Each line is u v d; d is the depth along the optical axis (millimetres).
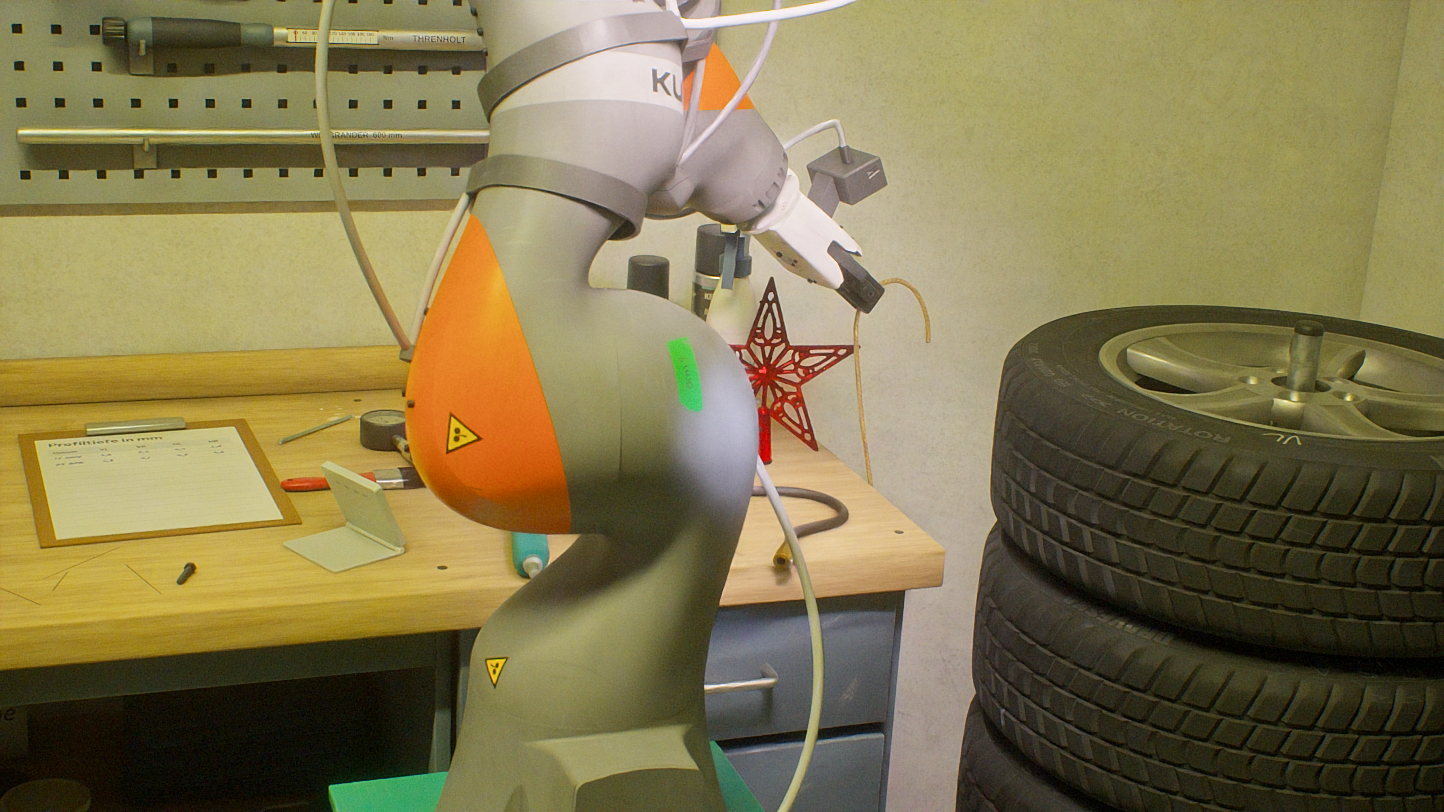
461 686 1661
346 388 2128
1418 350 2295
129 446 1900
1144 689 1977
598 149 1243
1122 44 2357
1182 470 1894
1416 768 1927
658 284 2139
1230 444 1886
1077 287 2443
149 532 1686
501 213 1243
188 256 2050
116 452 1881
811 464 1979
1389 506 1835
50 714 2155
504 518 1246
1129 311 2379
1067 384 2051
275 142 2003
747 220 1729
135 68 1956
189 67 1977
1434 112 2448
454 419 1220
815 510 1847
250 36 1956
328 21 1185
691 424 1238
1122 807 2039
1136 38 2361
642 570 1278
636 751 1264
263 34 1960
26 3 1905
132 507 1740
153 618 1528
